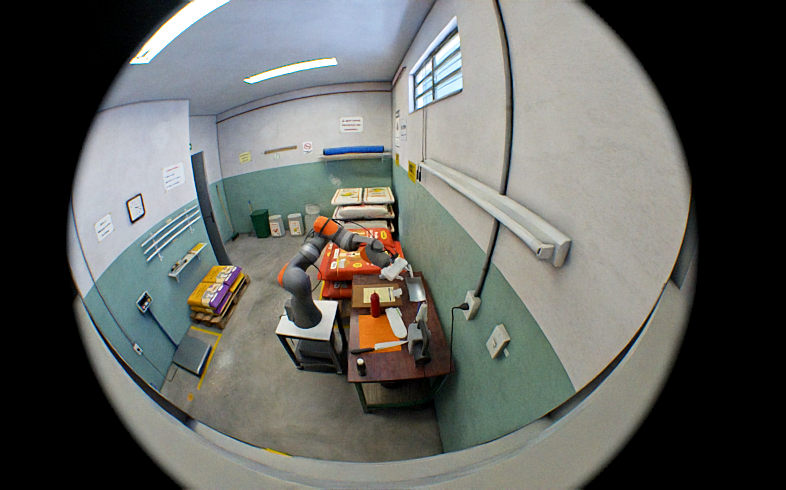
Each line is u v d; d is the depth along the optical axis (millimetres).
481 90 598
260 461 176
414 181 2009
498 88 491
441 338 1099
